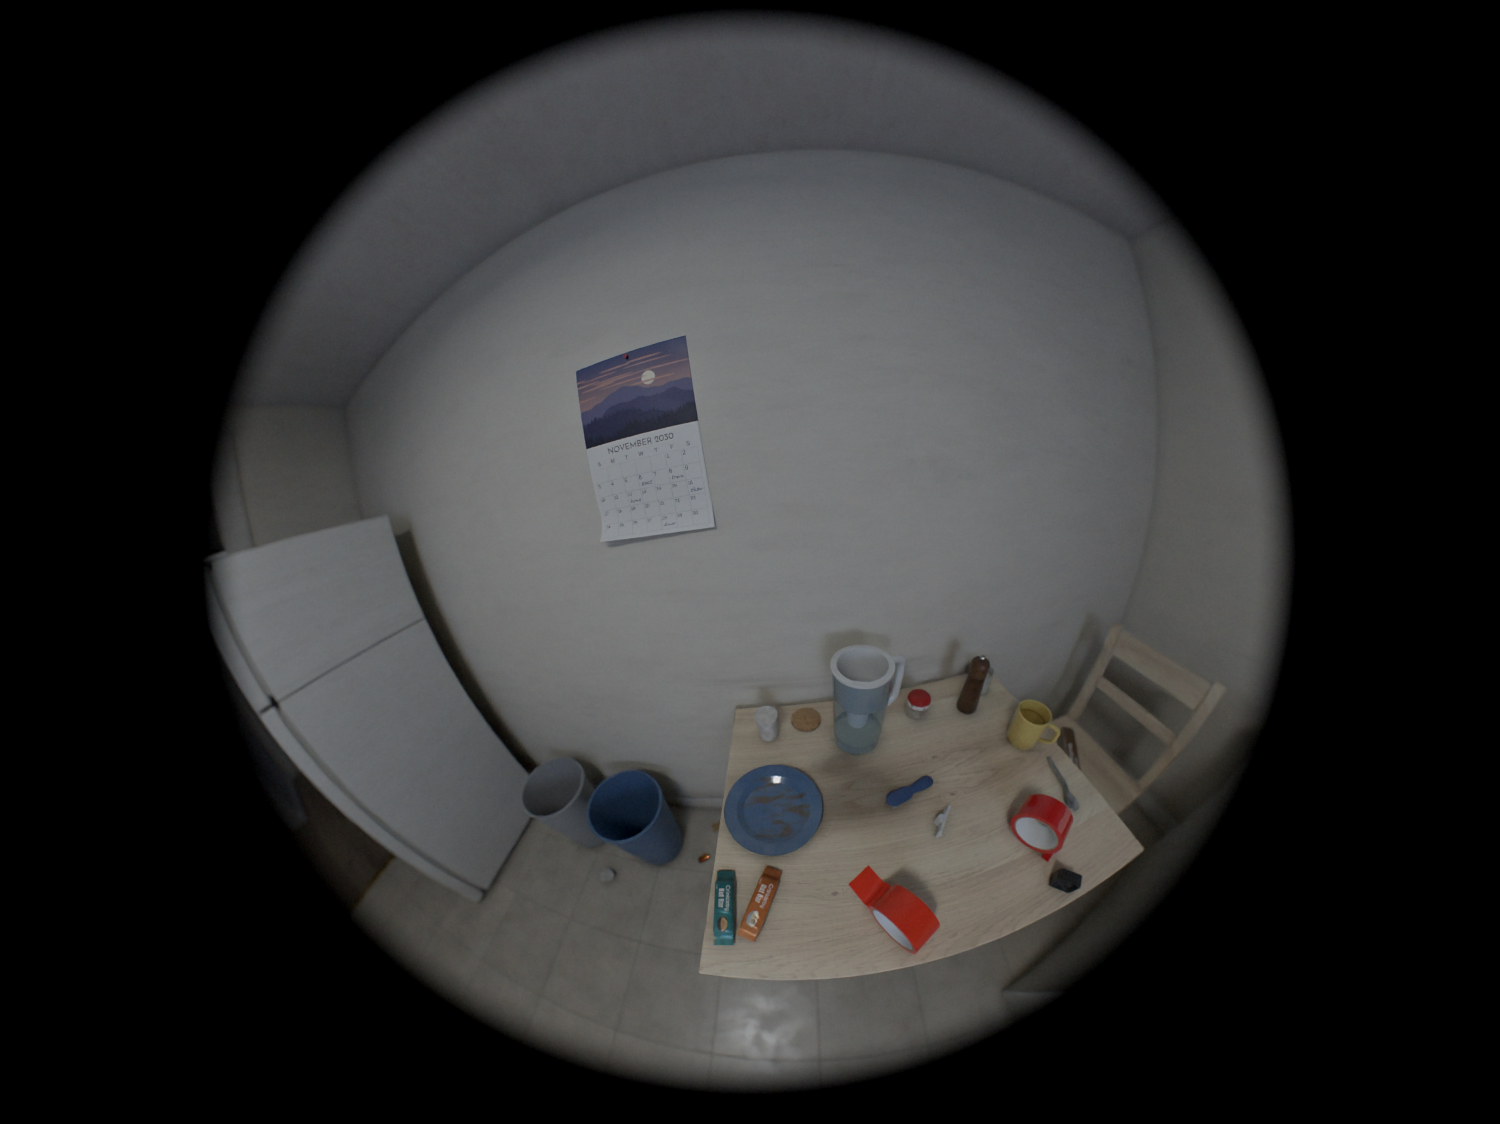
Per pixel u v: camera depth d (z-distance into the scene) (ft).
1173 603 1.225
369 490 2.054
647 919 1.588
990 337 1.350
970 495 1.733
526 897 1.500
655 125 0.649
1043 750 1.144
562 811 2.061
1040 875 0.499
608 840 1.816
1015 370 1.398
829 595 2.036
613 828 2.311
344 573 1.209
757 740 1.979
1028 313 1.218
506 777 2.535
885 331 1.449
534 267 1.333
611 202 1.157
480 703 3.017
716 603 2.112
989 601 1.974
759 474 1.809
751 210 1.201
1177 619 1.156
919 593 1.989
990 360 1.409
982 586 1.937
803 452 1.748
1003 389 1.462
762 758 1.803
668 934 1.443
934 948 0.423
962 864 0.757
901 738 1.715
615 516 1.952
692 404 1.689
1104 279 0.870
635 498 1.901
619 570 2.085
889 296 1.361
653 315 1.503
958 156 0.713
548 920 1.313
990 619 2.025
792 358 1.564
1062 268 0.976
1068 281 1.008
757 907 0.780
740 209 1.200
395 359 1.512
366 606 1.409
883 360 1.516
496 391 1.679
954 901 0.597
